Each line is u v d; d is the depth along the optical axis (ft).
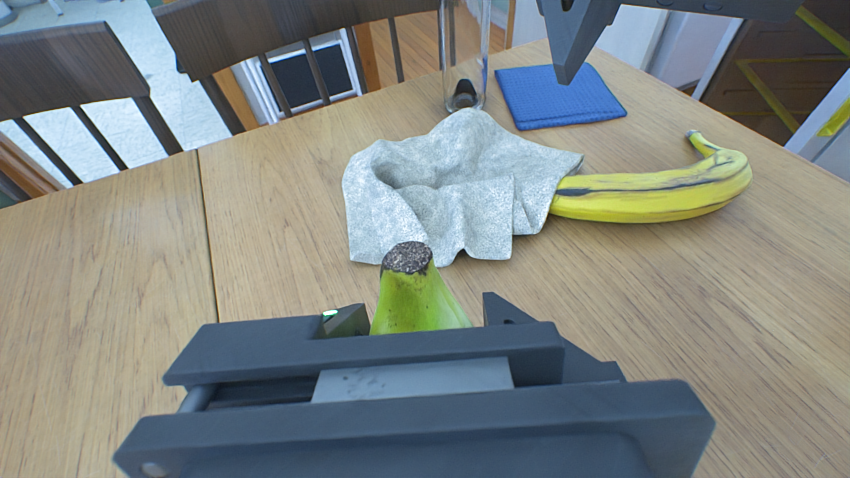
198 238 1.274
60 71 1.490
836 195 1.178
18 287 1.200
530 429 0.201
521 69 1.734
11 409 0.952
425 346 0.257
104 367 1.004
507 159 1.321
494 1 7.623
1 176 1.665
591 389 0.213
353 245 1.170
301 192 1.379
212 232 1.286
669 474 0.224
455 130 1.356
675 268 1.059
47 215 1.408
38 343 1.066
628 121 1.492
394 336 0.269
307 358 0.260
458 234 1.065
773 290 0.994
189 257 1.224
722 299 0.989
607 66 1.764
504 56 1.901
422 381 0.242
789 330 0.925
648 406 0.200
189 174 1.497
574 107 1.538
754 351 0.900
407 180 1.218
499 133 1.433
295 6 1.725
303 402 0.278
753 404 0.829
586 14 0.388
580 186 1.109
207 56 1.625
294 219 1.295
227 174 1.478
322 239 1.228
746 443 0.785
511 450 0.201
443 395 0.221
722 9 0.439
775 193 1.202
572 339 0.953
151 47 8.478
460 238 1.055
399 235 1.098
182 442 0.214
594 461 0.191
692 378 0.873
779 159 1.296
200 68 1.627
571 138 1.453
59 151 6.119
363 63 5.588
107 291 1.163
